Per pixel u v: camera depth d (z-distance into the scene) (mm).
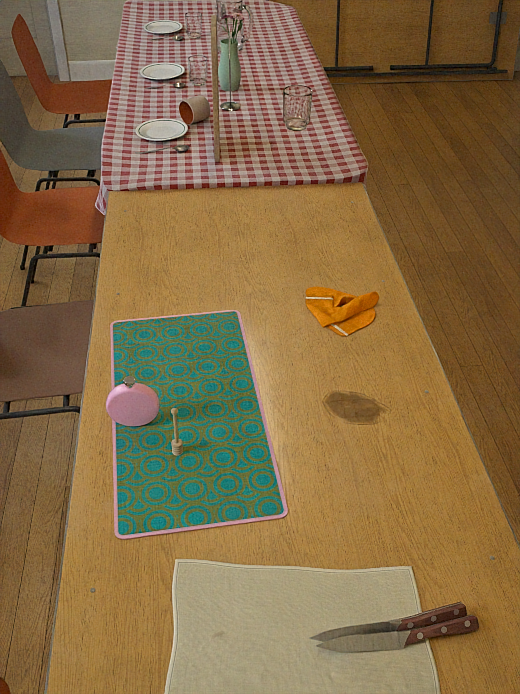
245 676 1018
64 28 4488
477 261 3134
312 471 1304
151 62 2892
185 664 1030
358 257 1839
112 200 2046
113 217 1975
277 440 1360
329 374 1502
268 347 1565
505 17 4595
